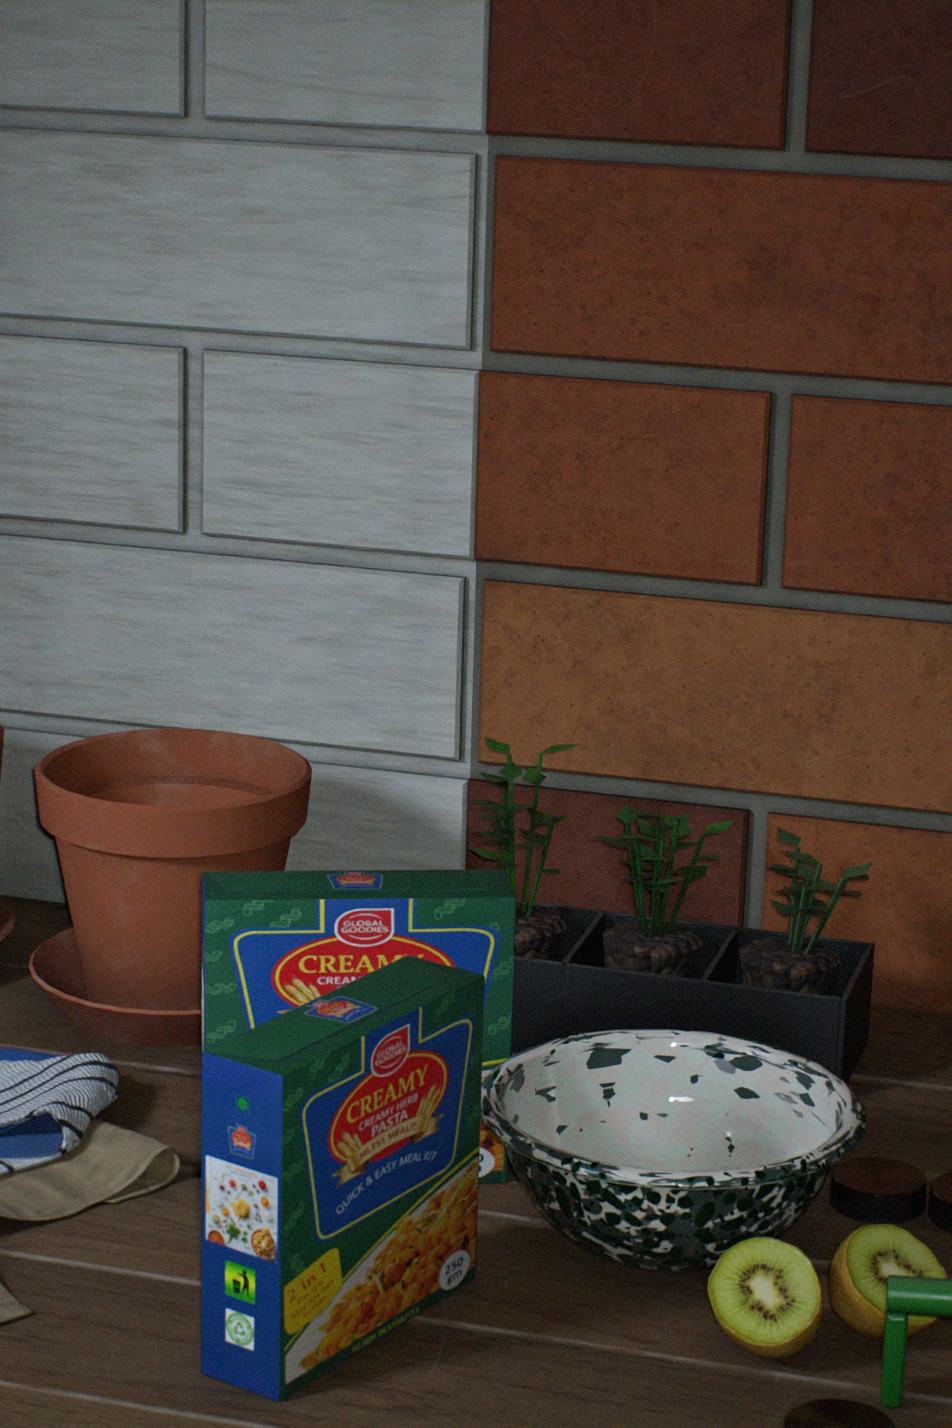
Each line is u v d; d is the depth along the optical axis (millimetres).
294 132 1542
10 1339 1195
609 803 1580
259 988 1308
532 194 1511
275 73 1531
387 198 1531
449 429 1553
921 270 1468
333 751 1621
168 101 1549
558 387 1532
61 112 1573
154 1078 1445
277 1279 1140
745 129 1474
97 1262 1261
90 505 1617
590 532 1546
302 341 1569
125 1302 1228
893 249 1470
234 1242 1148
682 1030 1354
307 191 1542
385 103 1519
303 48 1524
